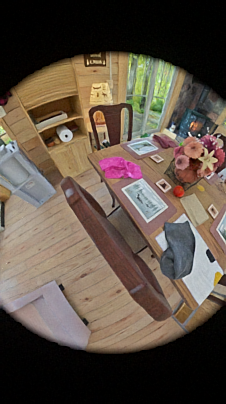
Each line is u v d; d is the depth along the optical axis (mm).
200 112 1334
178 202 459
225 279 359
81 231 1130
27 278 828
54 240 1072
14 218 1193
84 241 1076
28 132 890
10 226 1131
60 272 903
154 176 538
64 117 788
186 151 344
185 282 286
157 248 364
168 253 326
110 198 1331
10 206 1292
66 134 925
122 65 658
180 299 718
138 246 631
